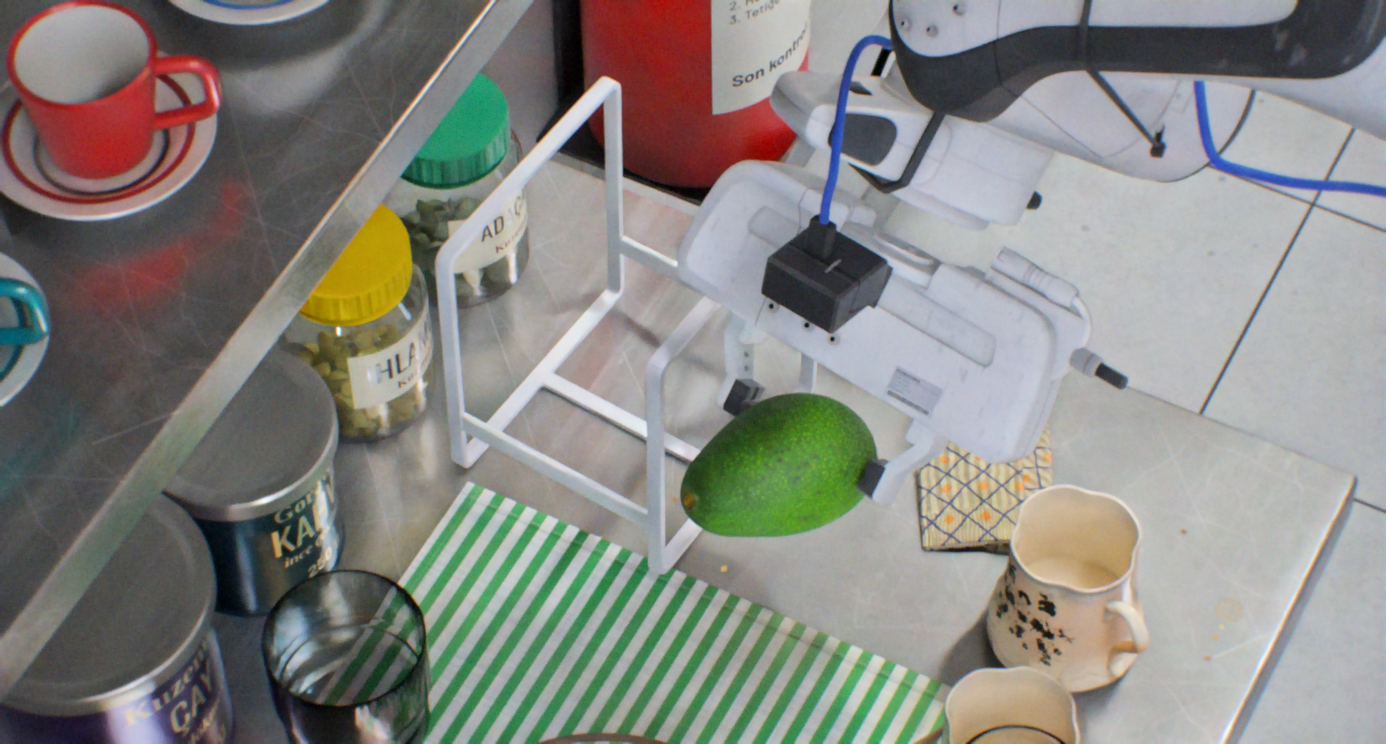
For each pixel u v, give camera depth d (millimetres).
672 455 1922
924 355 1620
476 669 1830
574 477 1846
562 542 1881
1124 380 1593
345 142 1452
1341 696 2859
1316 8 1347
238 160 1446
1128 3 1407
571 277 2003
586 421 1937
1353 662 2880
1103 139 1510
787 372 1958
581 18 2211
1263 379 3067
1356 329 3102
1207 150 1442
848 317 1569
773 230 1656
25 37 1409
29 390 1371
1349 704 2854
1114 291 3131
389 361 1875
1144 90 1495
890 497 1649
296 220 1425
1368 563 2942
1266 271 3144
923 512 1890
